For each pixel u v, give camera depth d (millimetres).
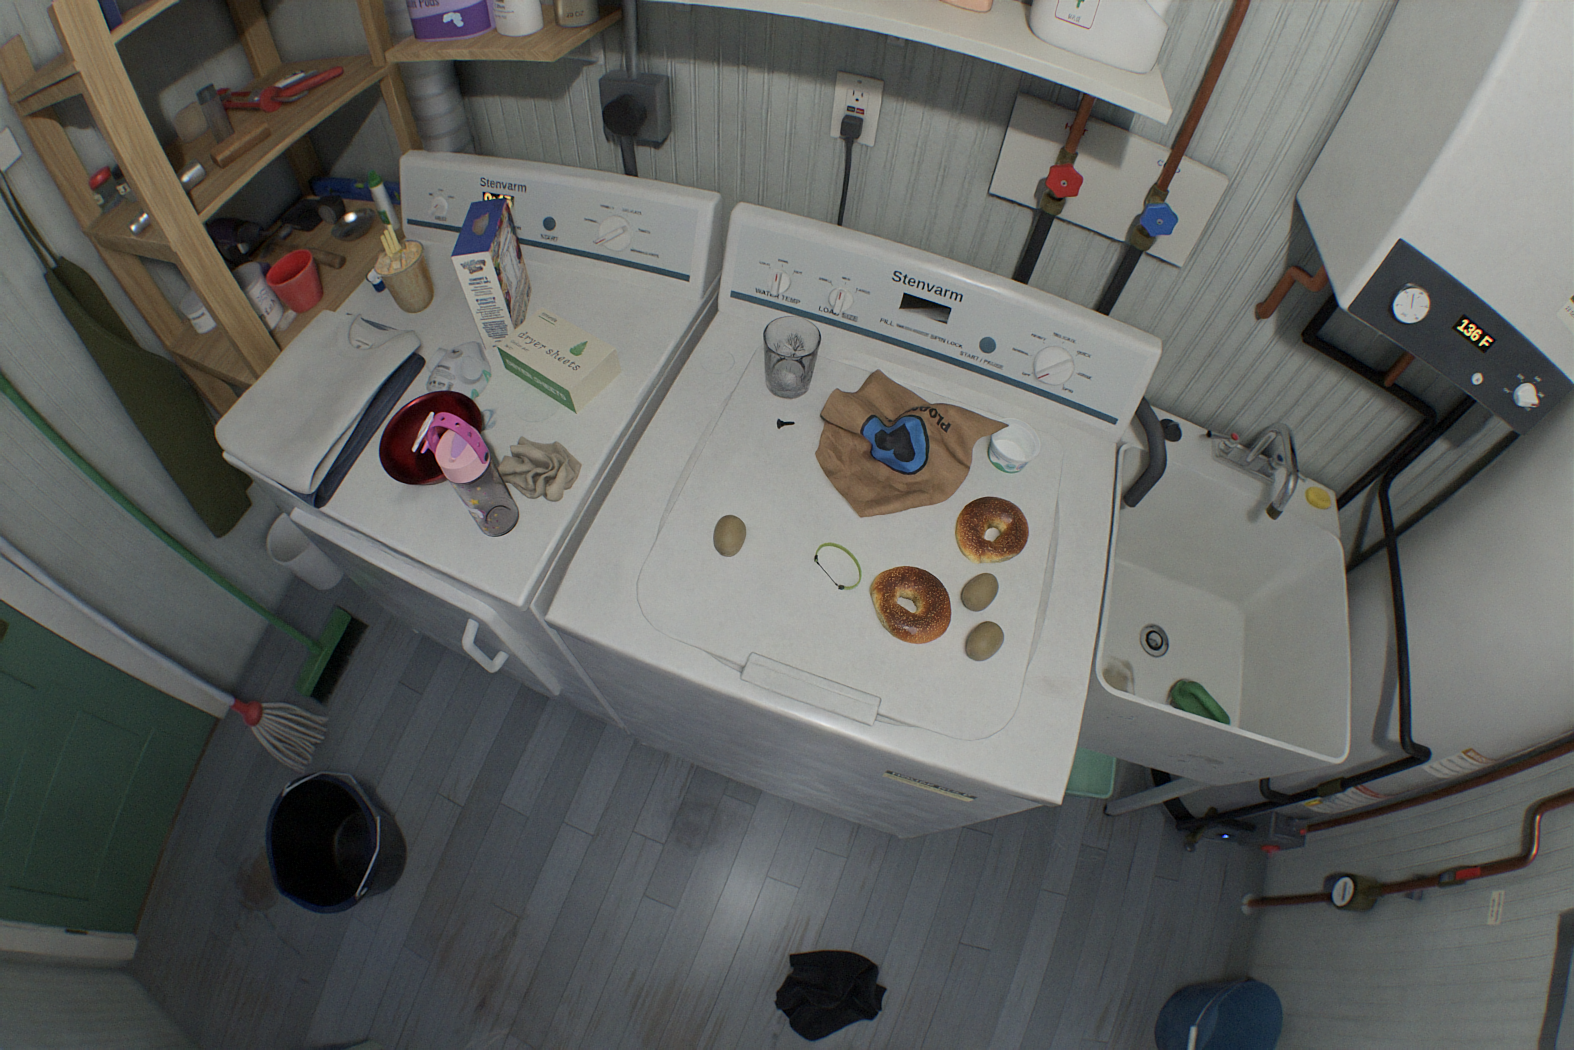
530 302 1072
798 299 1010
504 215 907
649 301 1079
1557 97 216
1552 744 638
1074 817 1559
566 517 876
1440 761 738
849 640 806
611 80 902
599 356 942
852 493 901
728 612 816
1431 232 420
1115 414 951
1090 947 1384
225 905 1252
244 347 903
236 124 863
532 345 950
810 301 1006
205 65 848
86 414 905
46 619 864
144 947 1113
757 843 1514
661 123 957
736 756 1180
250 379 1010
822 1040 1275
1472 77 286
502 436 934
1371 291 510
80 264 772
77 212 695
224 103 860
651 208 994
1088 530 906
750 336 1047
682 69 896
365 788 1489
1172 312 947
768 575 843
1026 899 1454
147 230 700
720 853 1497
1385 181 460
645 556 853
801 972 1337
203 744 1457
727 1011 1303
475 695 1645
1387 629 844
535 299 1075
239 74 947
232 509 1385
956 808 946
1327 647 945
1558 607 480
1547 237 323
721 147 1008
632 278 1085
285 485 815
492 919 1366
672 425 955
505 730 1607
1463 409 735
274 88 837
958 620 825
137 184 570
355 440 896
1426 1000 669
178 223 673
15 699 788
